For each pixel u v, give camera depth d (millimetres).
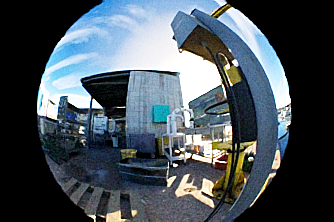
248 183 74
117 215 180
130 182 1008
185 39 227
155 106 3246
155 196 706
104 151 2778
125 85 4728
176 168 1654
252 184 57
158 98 3701
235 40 117
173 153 1956
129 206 434
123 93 5698
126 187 836
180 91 4175
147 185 981
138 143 2458
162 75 4022
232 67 172
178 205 504
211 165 1371
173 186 946
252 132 117
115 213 197
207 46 219
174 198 650
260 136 96
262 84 86
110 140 6104
